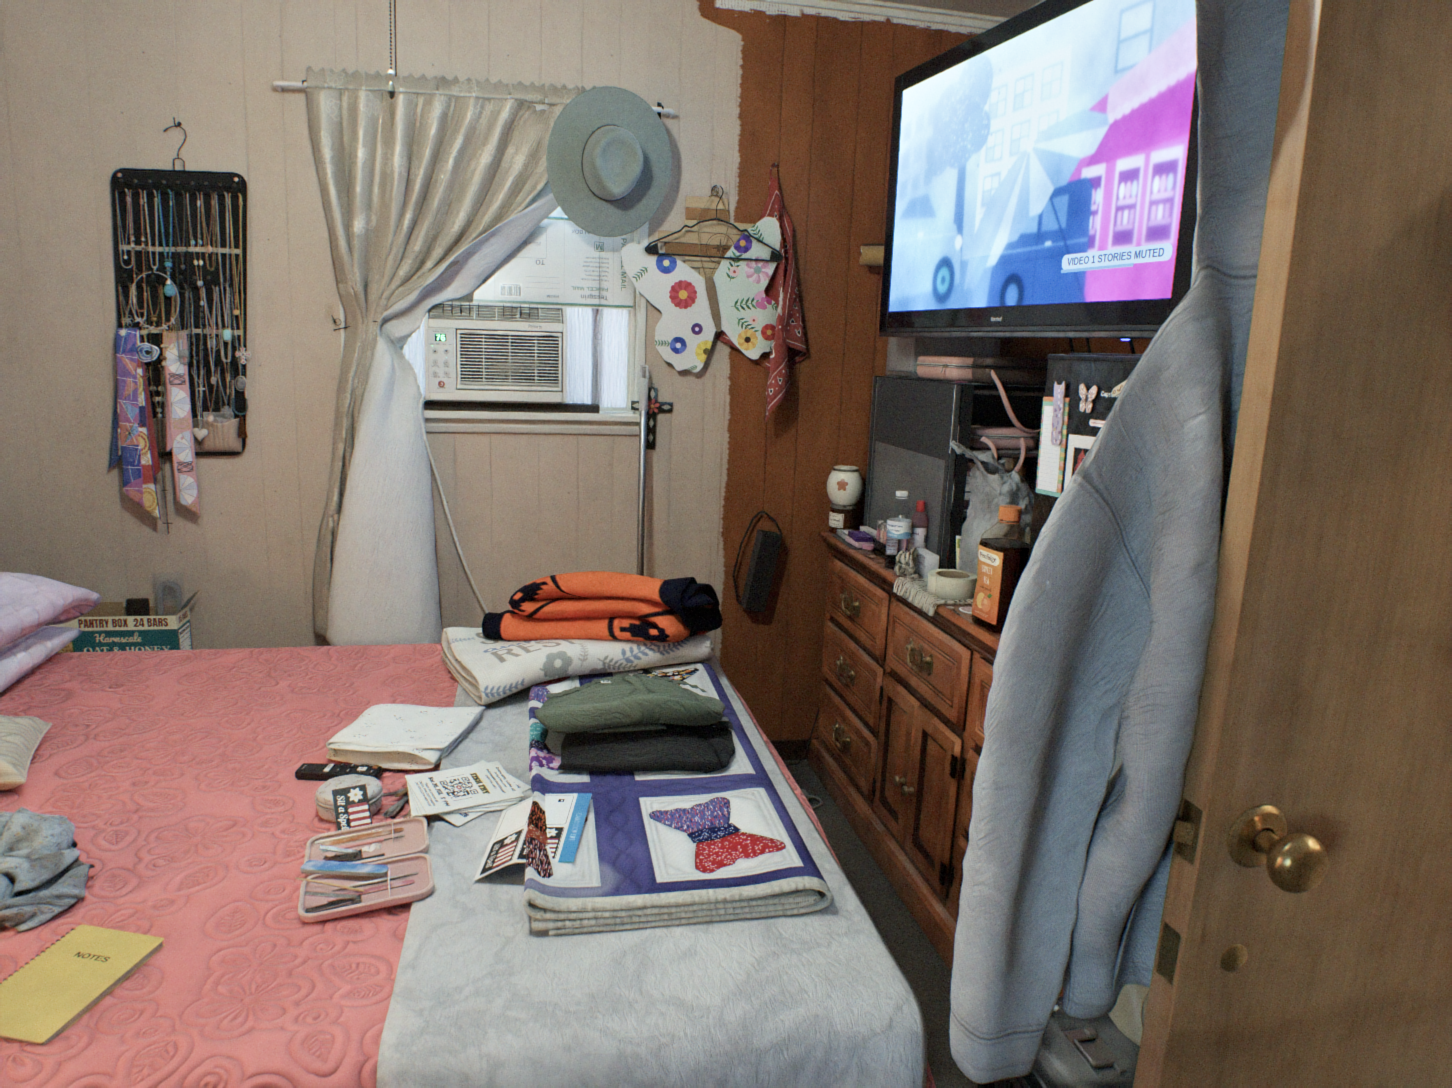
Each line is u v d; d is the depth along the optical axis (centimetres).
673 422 284.8
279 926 124.3
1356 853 88.4
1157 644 82.9
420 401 261.4
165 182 240.7
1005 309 209.4
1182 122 159.8
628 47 260.2
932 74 233.9
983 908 89.2
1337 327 75.8
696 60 264.6
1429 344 78.1
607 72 260.5
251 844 144.3
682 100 266.1
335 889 131.4
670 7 260.2
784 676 309.7
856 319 289.7
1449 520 82.4
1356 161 73.0
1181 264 161.0
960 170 224.8
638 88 263.0
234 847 143.1
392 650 235.2
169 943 119.4
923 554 237.7
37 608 198.9
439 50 250.7
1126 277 174.3
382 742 173.9
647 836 141.8
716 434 288.3
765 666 307.6
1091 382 164.8
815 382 291.2
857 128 277.7
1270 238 75.5
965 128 222.0
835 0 266.5
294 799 159.2
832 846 260.9
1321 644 82.2
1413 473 80.5
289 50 243.2
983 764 86.9
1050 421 177.5
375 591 257.1
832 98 274.4
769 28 266.7
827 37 270.5
